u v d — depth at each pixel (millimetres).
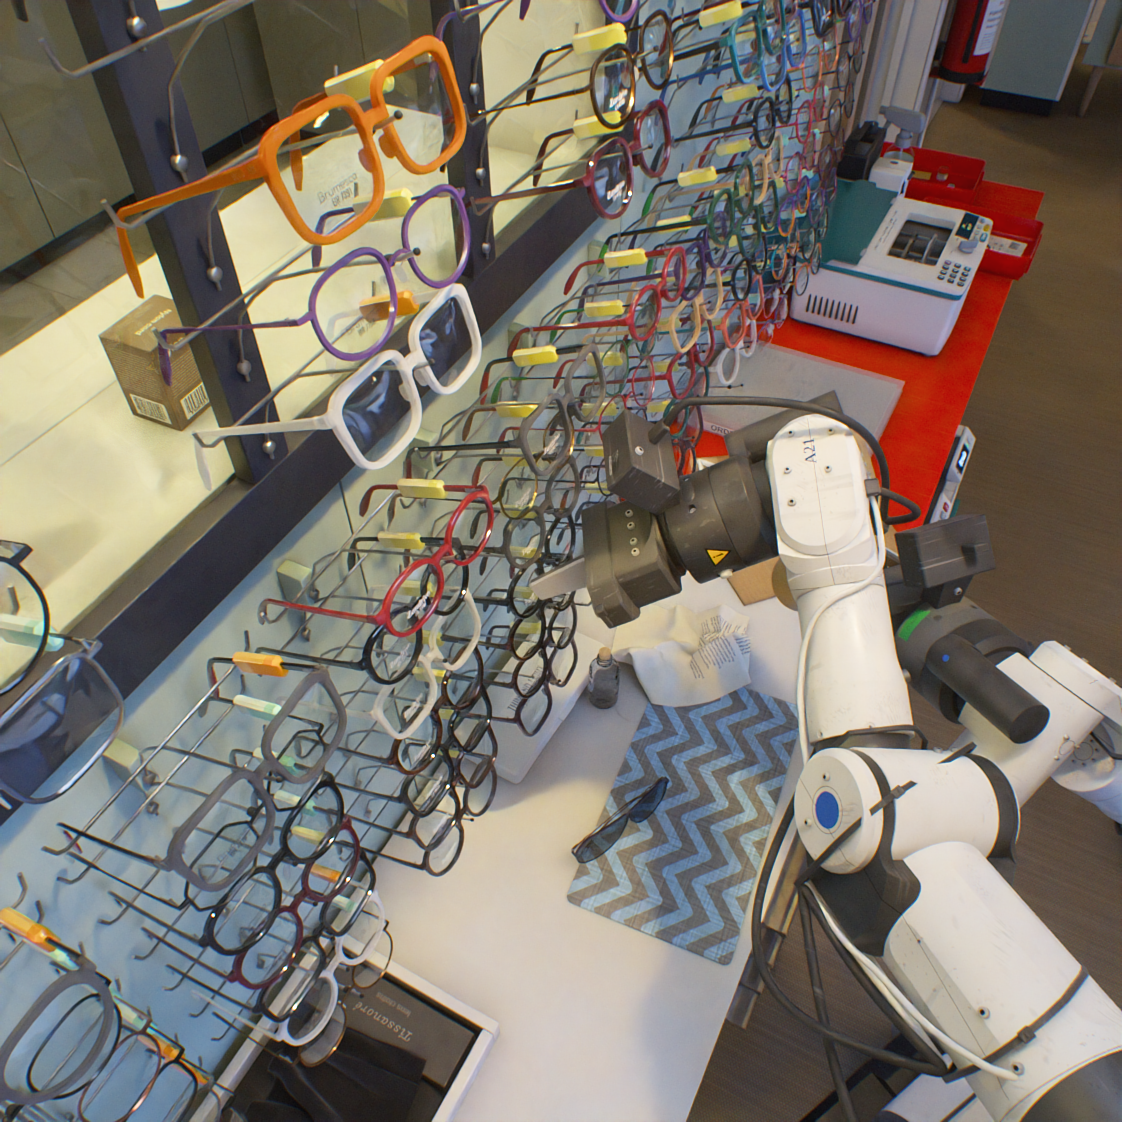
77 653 374
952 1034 524
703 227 1418
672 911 1053
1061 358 3001
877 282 1667
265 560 721
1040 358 3002
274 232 947
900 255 1817
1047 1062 476
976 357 1736
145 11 448
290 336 826
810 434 700
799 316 1794
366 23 3460
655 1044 964
